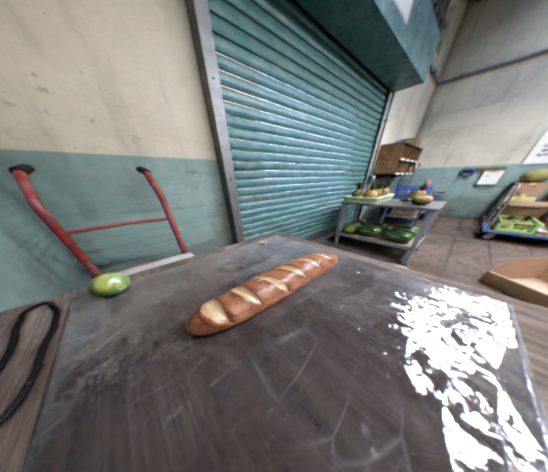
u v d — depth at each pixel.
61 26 0.549
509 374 0.166
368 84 1.600
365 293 0.287
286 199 1.525
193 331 0.203
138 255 0.974
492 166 2.777
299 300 0.275
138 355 0.195
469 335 0.207
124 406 0.151
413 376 0.167
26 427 0.139
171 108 0.805
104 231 0.832
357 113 1.676
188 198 1.023
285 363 0.182
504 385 0.157
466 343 0.197
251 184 1.214
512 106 2.436
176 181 0.944
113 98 0.679
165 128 0.821
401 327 0.221
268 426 0.136
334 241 2.134
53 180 0.667
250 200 1.267
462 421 0.135
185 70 0.782
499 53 2.343
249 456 0.121
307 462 0.118
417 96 2.542
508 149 2.605
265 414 0.143
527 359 0.179
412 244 1.527
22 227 0.567
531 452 0.119
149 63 0.703
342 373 0.171
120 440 0.131
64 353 0.200
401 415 0.140
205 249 1.248
